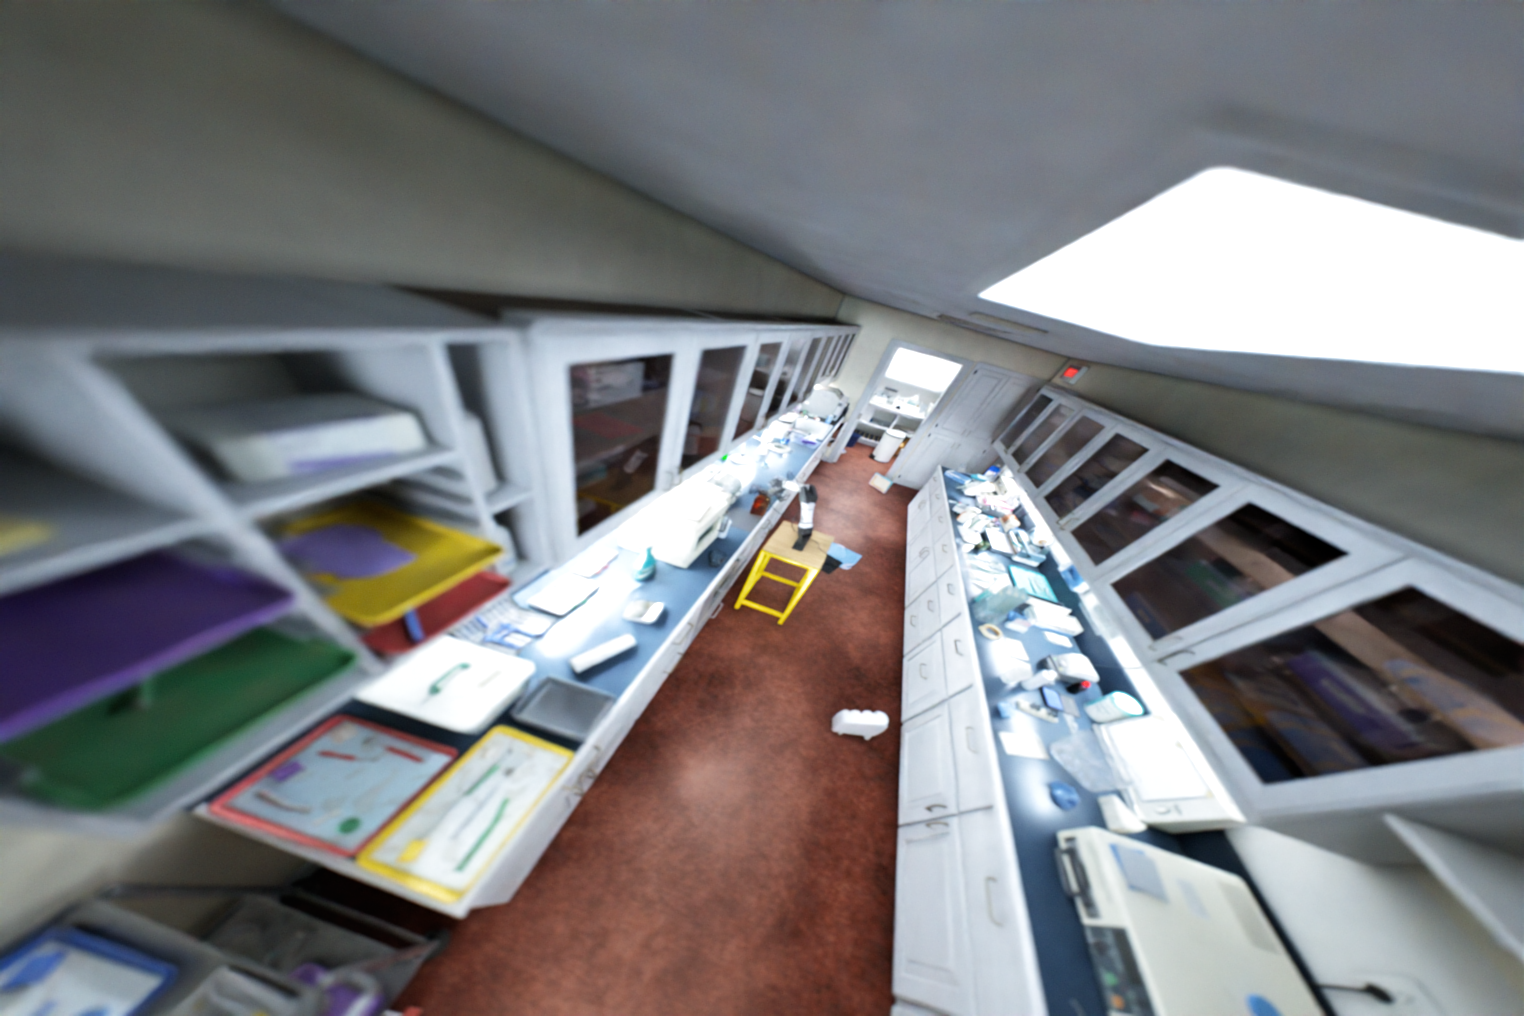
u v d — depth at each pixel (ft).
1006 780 4.216
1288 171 0.739
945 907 4.019
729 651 7.663
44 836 2.056
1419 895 2.777
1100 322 3.438
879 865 5.266
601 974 3.920
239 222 1.636
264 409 1.584
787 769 6.036
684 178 2.354
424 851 2.703
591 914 4.251
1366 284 1.162
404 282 2.244
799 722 6.747
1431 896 2.736
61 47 1.188
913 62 0.744
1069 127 0.807
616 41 0.978
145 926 2.251
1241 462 5.677
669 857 4.812
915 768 5.761
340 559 2.194
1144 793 4.278
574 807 5.004
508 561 3.125
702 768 5.757
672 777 5.562
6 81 1.148
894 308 13.478
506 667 3.585
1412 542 2.977
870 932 4.673
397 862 2.629
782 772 5.980
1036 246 1.653
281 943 3.175
